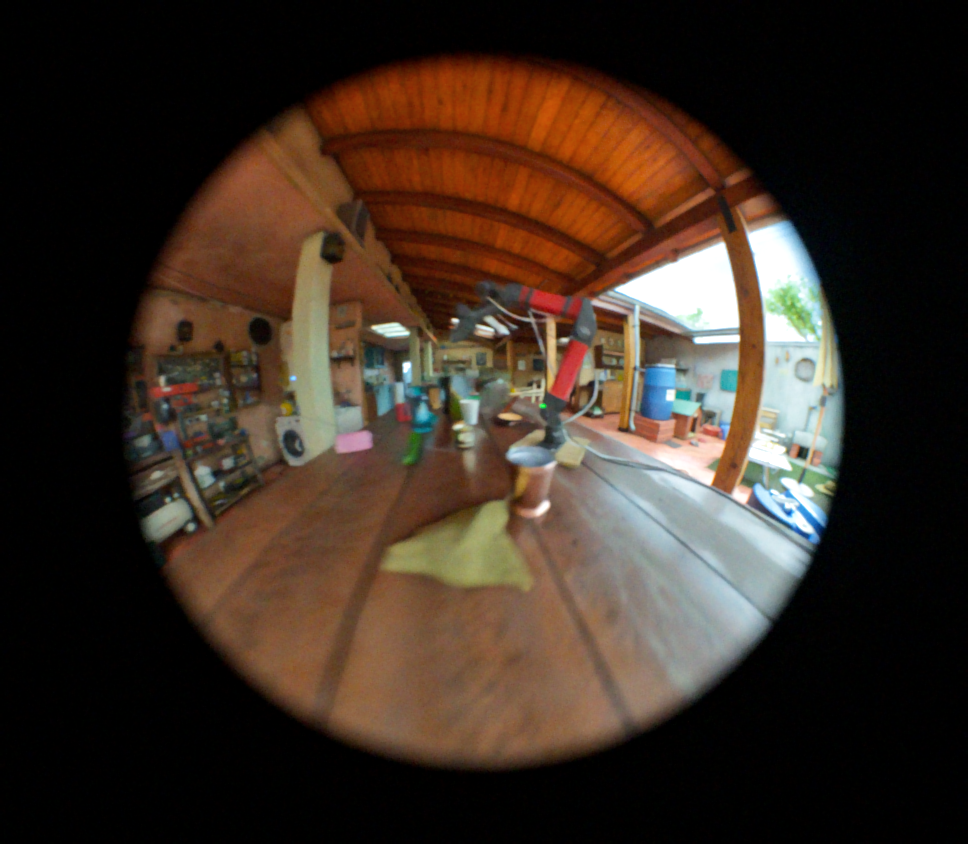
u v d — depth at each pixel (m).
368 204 0.950
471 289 2.972
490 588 0.153
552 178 0.664
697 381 2.656
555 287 2.253
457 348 7.234
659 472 0.327
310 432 0.941
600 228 0.971
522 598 0.137
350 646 0.064
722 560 0.078
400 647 0.078
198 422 0.540
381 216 1.253
